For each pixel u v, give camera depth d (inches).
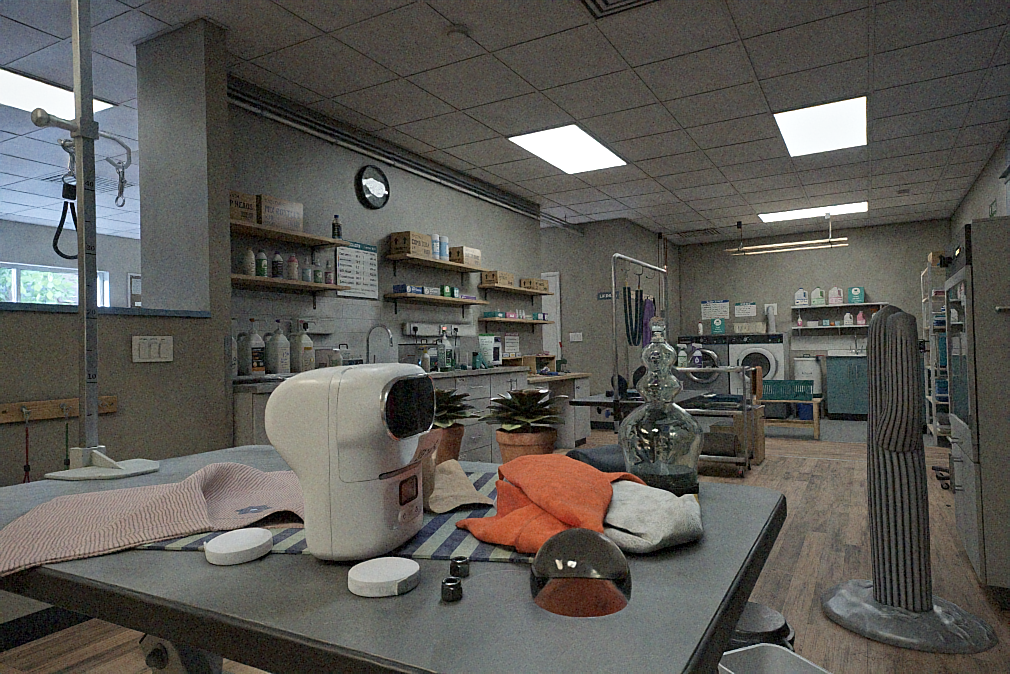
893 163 234.00
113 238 341.68
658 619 15.87
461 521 23.70
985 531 101.29
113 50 136.97
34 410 96.63
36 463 97.31
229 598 17.87
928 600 94.30
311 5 119.67
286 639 15.55
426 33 130.39
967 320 102.59
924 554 94.14
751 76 154.84
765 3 122.44
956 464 123.71
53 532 24.76
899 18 130.12
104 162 214.62
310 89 156.99
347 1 118.42
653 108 173.45
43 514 27.59
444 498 27.56
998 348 100.58
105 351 106.03
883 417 93.28
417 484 22.23
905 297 347.70
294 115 164.02
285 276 159.80
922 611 94.16
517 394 31.43
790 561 122.46
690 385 373.92
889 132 199.45
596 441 280.03
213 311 123.21
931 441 267.33
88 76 39.81
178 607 17.62
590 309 325.11
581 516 19.48
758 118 183.41
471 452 190.29
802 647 88.23
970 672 81.97
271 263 156.20
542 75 151.06
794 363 362.79
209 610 17.17
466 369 195.84
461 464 37.54
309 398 20.03
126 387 108.77
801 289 367.18
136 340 110.08
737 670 62.07
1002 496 100.29
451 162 218.76
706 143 204.48
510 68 146.99
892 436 93.22
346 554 19.89
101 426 105.23
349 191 180.52
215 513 26.38
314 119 168.01
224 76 127.10
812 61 147.89
